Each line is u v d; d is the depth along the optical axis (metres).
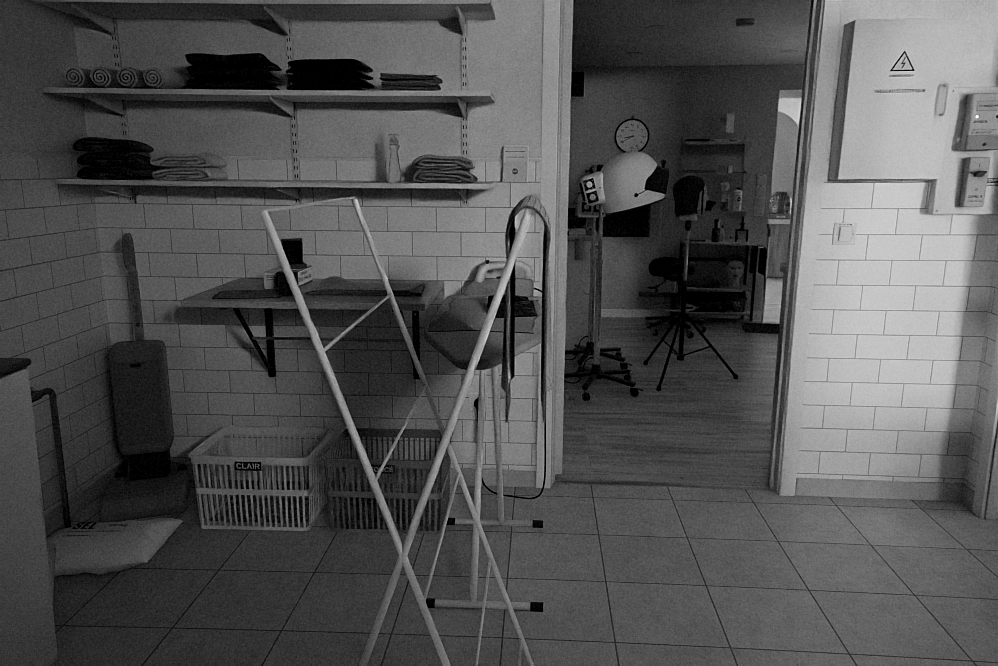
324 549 2.770
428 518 2.961
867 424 3.164
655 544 2.816
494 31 2.926
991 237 2.982
